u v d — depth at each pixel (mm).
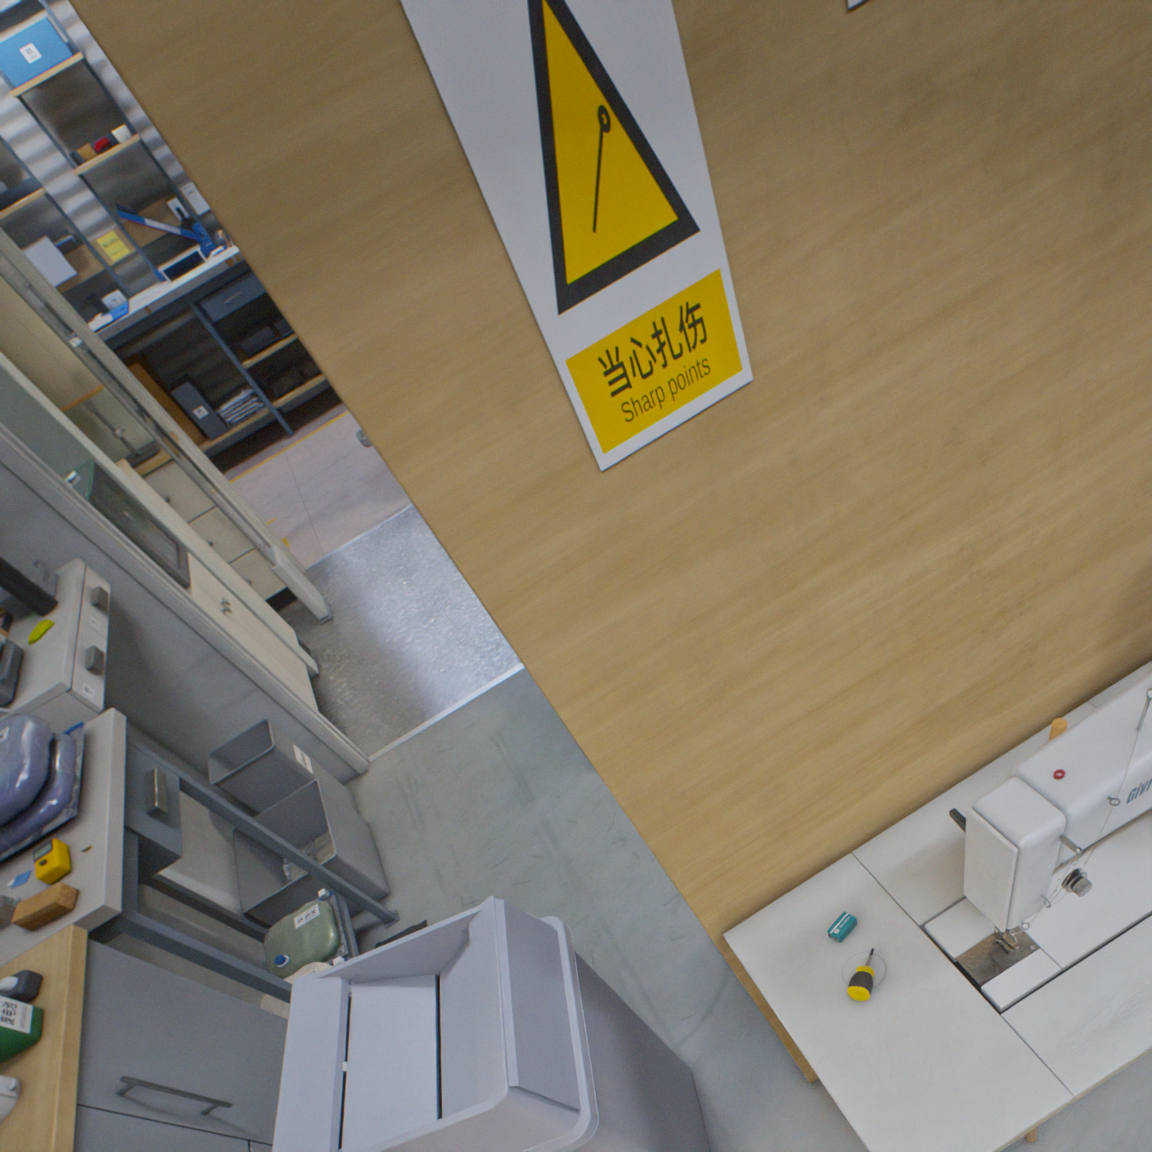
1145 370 615
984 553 681
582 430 438
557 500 460
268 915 2195
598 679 574
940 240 459
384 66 302
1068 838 592
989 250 478
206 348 5014
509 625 505
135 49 271
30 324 2679
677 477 487
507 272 368
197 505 3235
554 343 399
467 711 2778
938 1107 754
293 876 2427
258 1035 1381
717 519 524
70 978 1064
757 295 431
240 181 306
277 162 307
